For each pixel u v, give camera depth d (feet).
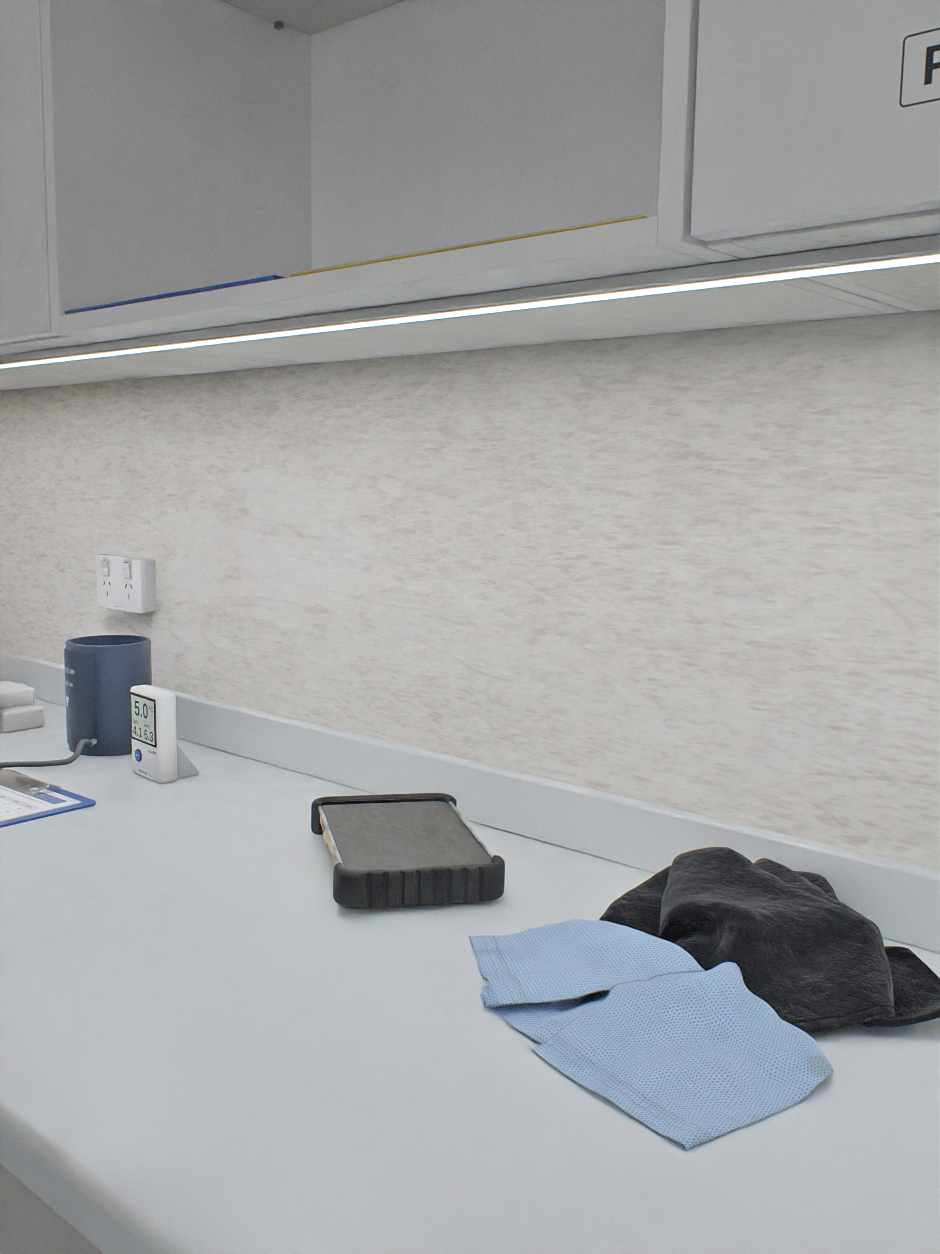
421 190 3.744
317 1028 2.390
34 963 2.686
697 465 3.214
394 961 2.726
